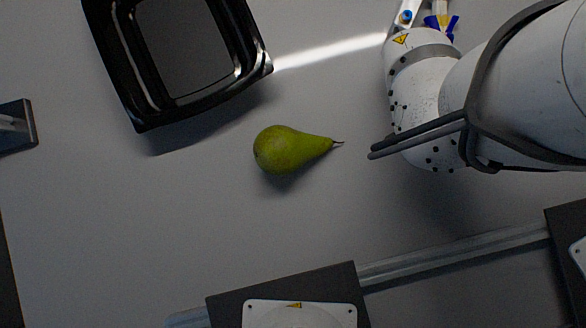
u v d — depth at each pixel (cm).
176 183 43.7
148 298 43.0
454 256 40.3
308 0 44.5
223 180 43.6
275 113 43.8
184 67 44.2
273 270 42.8
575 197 42.2
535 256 42.0
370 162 43.2
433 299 42.0
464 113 18.4
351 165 43.2
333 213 43.0
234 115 44.0
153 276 43.1
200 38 44.3
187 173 43.7
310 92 43.9
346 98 43.7
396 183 42.9
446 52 31.2
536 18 17.0
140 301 43.0
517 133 17.4
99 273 43.4
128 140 44.2
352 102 43.6
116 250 43.5
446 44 32.2
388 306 42.1
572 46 13.3
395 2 44.2
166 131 44.1
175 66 44.2
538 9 16.7
